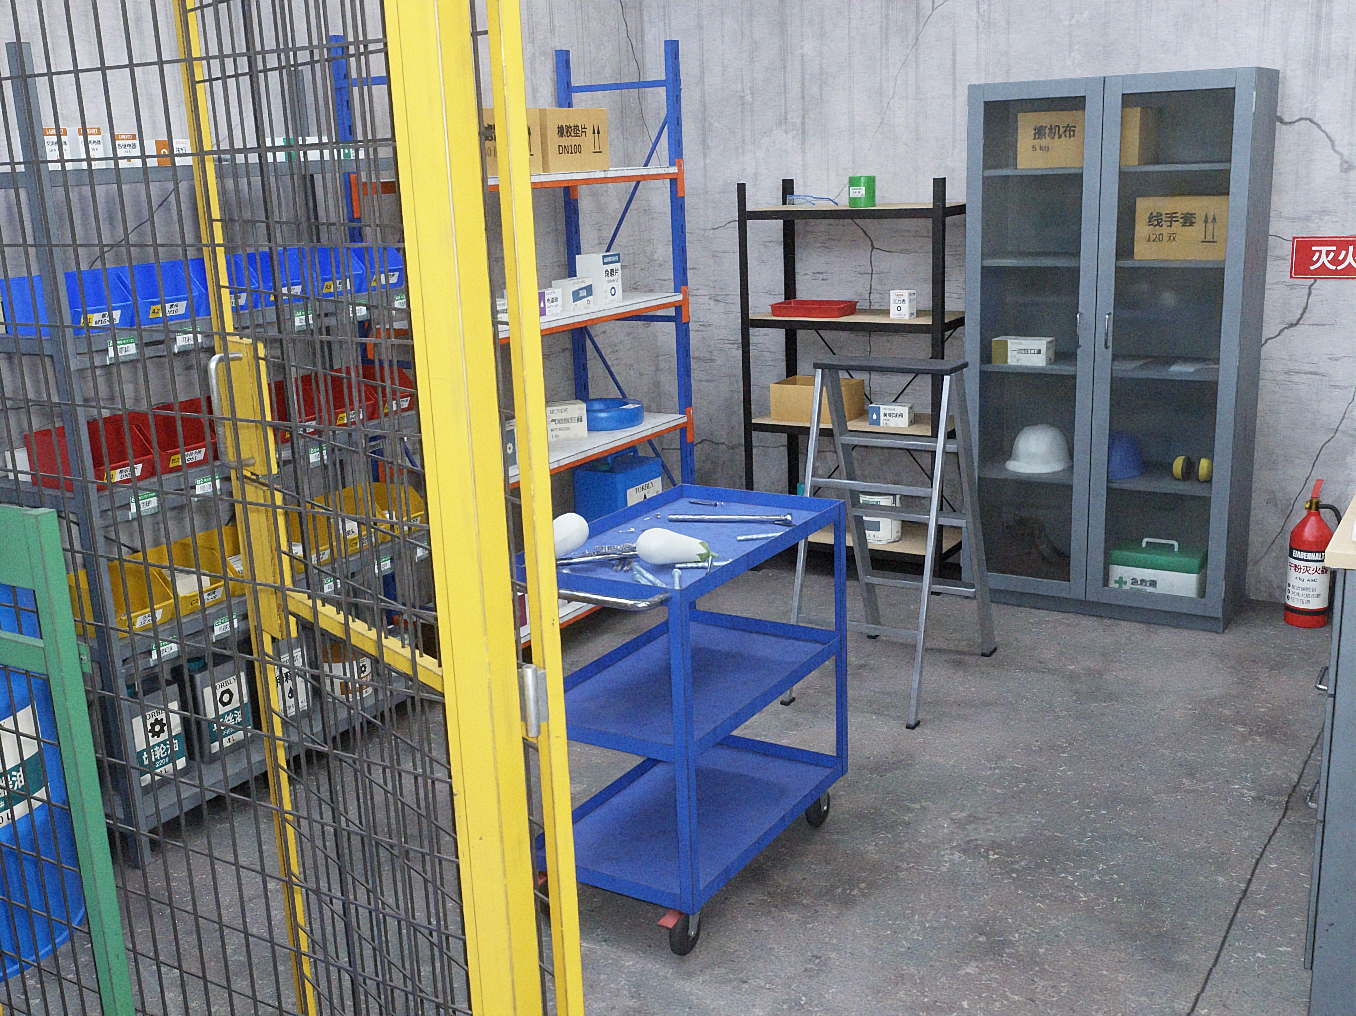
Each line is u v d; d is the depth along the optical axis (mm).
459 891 1848
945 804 3522
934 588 4452
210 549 3594
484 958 1580
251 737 3763
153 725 3481
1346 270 4547
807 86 5372
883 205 5111
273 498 1615
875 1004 2717
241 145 3990
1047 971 2801
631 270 5770
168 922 3120
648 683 3164
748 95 5509
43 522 1748
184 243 1593
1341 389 4642
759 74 5464
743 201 5164
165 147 3283
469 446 1411
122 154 3184
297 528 3927
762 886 3168
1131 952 2854
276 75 4074
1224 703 4068
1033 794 3556
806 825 3443
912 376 5429
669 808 3273
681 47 5612
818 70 5333
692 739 2741
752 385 5810
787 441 5724
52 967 2962
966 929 2962
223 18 3893
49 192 2980
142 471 3298
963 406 4073
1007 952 2872
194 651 4024
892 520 5273
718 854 3051
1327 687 2462
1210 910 2995
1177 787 3561
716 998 2758
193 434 3493
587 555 2969
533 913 1586
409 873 1969
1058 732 3918
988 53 4985
